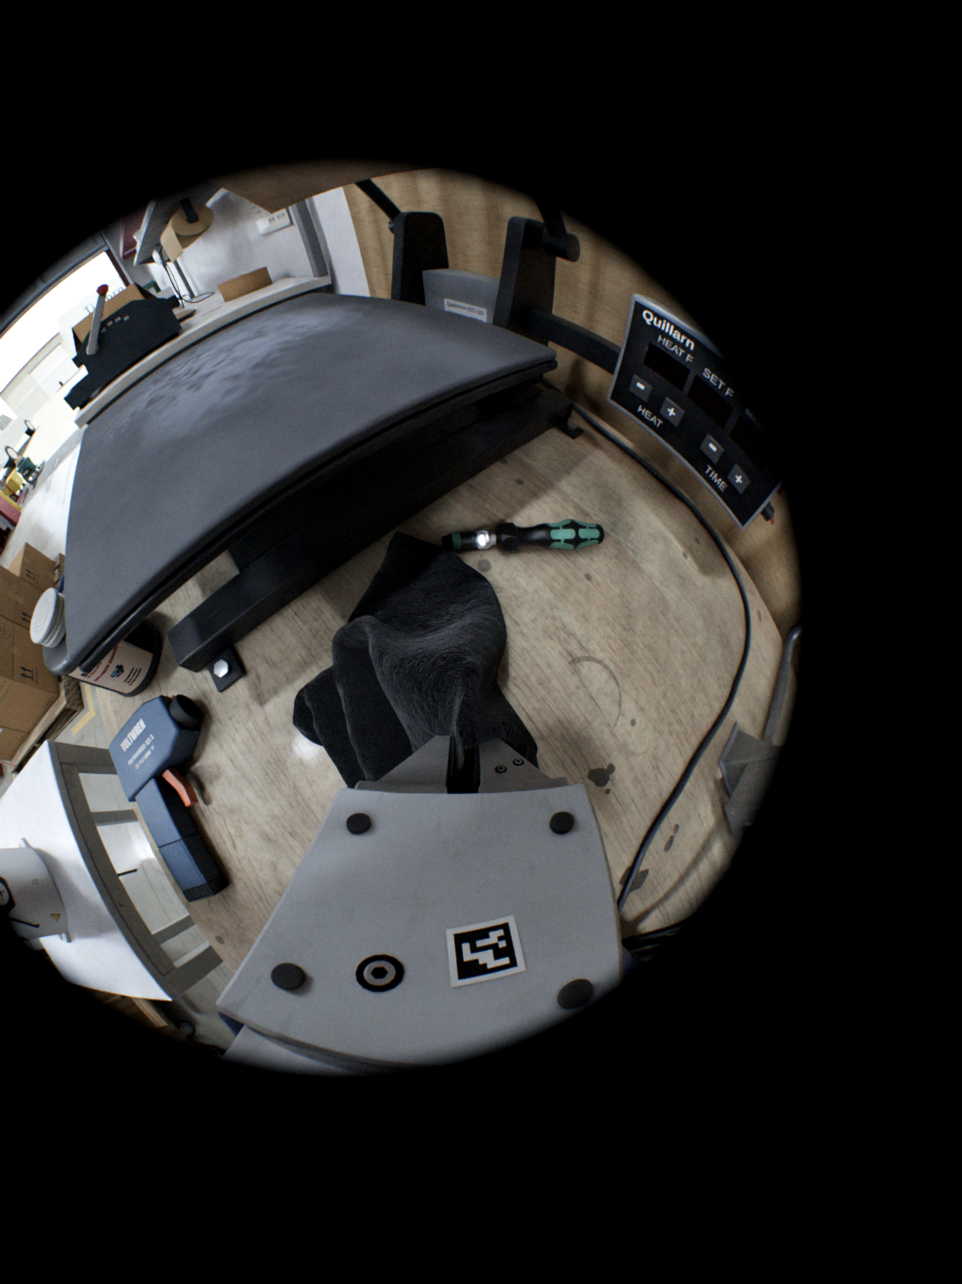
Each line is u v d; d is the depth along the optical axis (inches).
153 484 6.14
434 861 2.11
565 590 9.23
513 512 10.69
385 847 2.37
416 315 7.55
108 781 41.90
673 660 7.26
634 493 9.85
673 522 8.90
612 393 6.63
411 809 2.77
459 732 4.38
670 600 7.98
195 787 9.30
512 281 6.24
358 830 2.56
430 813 2.66
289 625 10.82
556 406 11.05
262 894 7.52
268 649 10.65
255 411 6.31
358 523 10.35
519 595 9.54
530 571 9.74
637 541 9.11
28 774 10.65
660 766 6.19
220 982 24.67
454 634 6.55
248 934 6.88
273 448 5.52
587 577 9.18
